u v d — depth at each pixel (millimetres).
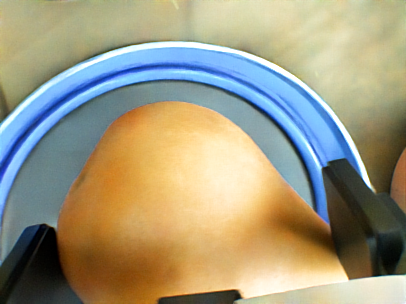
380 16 229
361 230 97
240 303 65
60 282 132
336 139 205
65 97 187
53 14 192
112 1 197
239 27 212
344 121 232
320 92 227
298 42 220
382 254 94
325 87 227
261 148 218
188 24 206
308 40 221
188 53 187
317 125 206
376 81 234
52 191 197
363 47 229
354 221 101
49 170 196
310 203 230
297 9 218
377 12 228
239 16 211
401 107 239
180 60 193
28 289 113
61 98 187
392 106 238
